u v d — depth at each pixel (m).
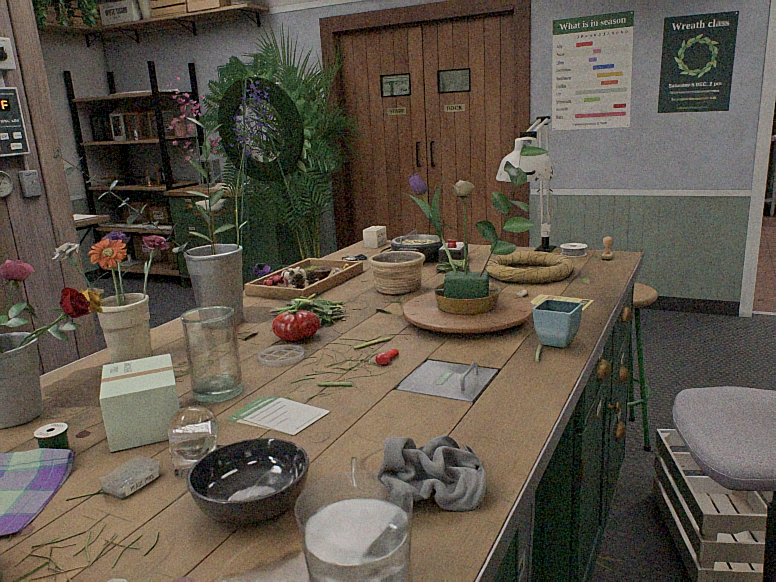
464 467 0.929
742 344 3.704
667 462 2.162
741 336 3.823
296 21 5.024
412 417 1.140
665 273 4.290
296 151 3.732
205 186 5.544
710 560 1.856
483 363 1.357
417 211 5.082
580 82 4.207
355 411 1.175
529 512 1.439
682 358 3.559
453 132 4.770
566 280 1.935
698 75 3.894
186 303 5.176
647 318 4.220
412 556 0.788
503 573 0.938
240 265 1.675
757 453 1.203
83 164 5.837
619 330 1.970
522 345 1.444
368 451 1.035
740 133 3.879
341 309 1.780
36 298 3.020
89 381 1.383
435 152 4.878
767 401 1.417
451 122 4.756
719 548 1.841
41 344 3.061
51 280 3.082
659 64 3.973
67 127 5.739
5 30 2.793
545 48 4.248
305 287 1.991
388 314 1.714
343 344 1.512
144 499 0.940
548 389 1.218
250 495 0.923
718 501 2.280
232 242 5.215
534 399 1.181
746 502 2.266
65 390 1.344
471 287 1.574
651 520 2.228
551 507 1.560
